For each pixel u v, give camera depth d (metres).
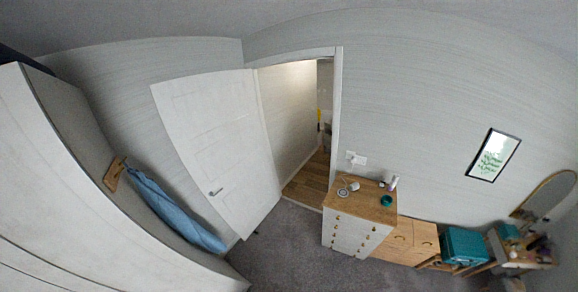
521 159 0.405
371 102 0.861
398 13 0.468
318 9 0.597
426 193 1.001
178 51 0.545
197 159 0.866
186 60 0.627
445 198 0.923
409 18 0.458
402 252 1.053
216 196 1.084
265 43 0.910
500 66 0.305
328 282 1.152
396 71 0.677
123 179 0.325
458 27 0.345
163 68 0.504
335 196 1.027
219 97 0.921
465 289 0.692
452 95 0.571
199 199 1.009
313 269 1.286
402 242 0.985
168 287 0.325
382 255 1.233
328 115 4.510
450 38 0.406
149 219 0.381
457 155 0.721
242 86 1.094
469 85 0.480
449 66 0.497
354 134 1.051
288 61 0.972
